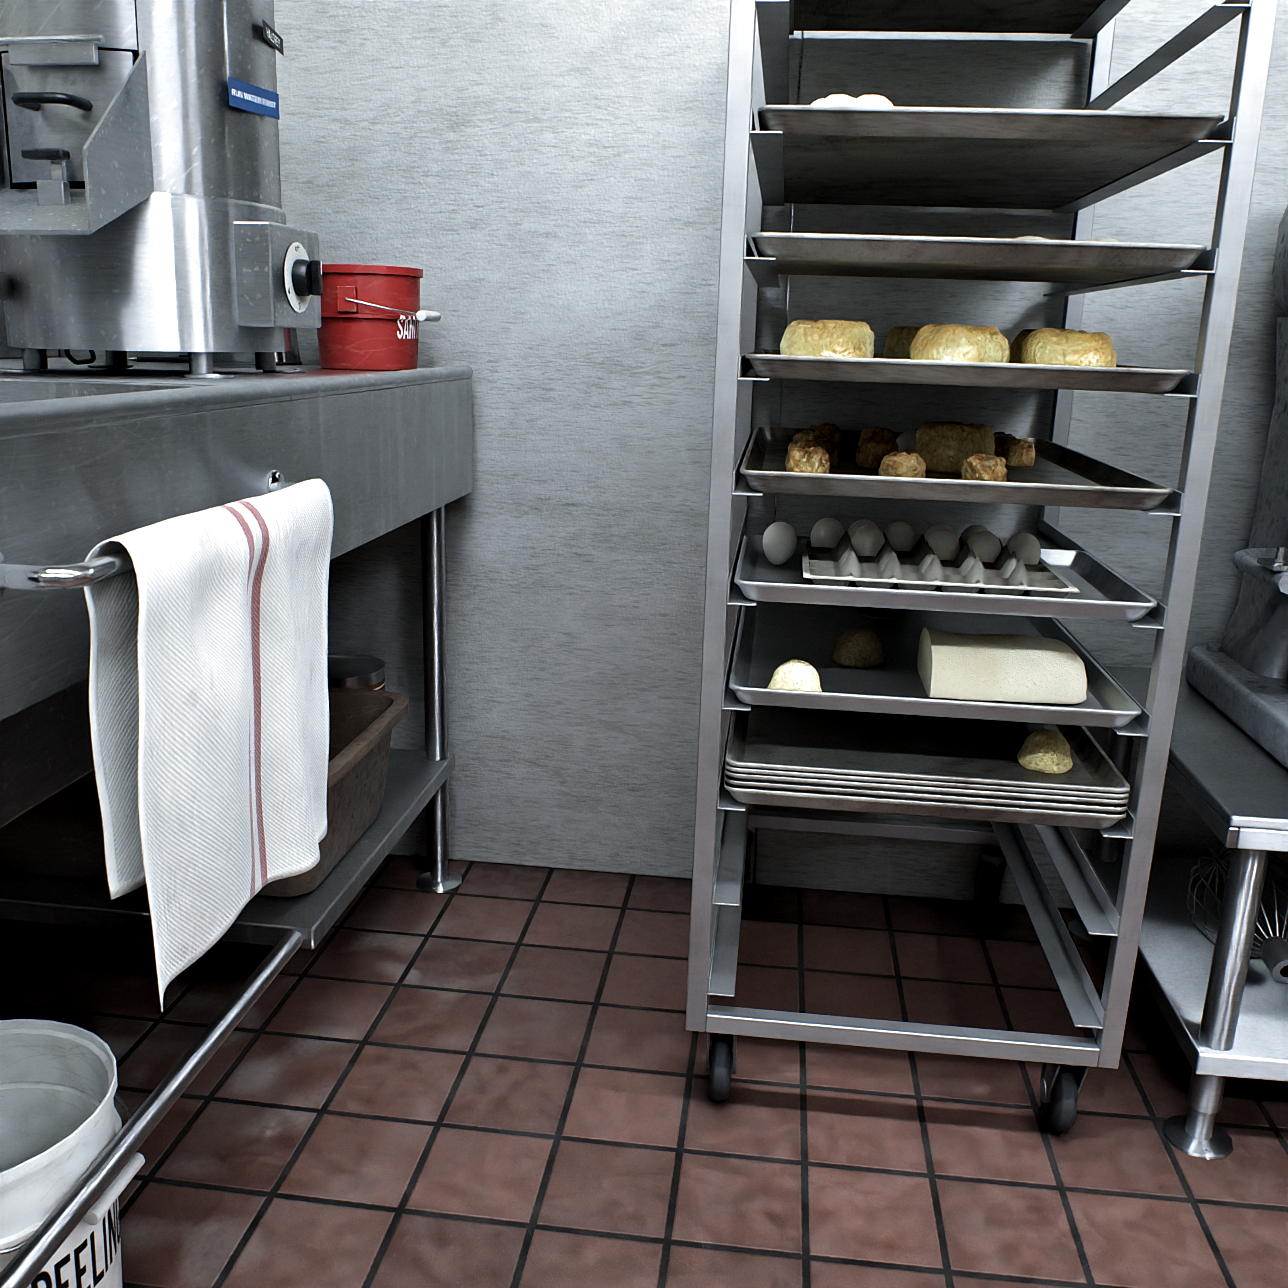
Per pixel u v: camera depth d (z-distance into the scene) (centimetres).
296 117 187.9
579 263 188.5
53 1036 117.3
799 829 202.7
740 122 116.6
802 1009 173.0
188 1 126.5
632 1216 130.9
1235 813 131.2
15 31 124.7
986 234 180.1
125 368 158.1
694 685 204.2
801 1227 130.0
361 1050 159.7
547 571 202.1
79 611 86.0
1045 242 116.0
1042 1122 148.9
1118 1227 131.0
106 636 83.7
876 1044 140.8
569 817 213.4
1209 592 189.6
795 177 149.1
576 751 209.9
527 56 181.4
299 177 190.3
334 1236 126.5
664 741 207.4
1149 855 130.7
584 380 193.1
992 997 177.5
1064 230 178.6
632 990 176.7
